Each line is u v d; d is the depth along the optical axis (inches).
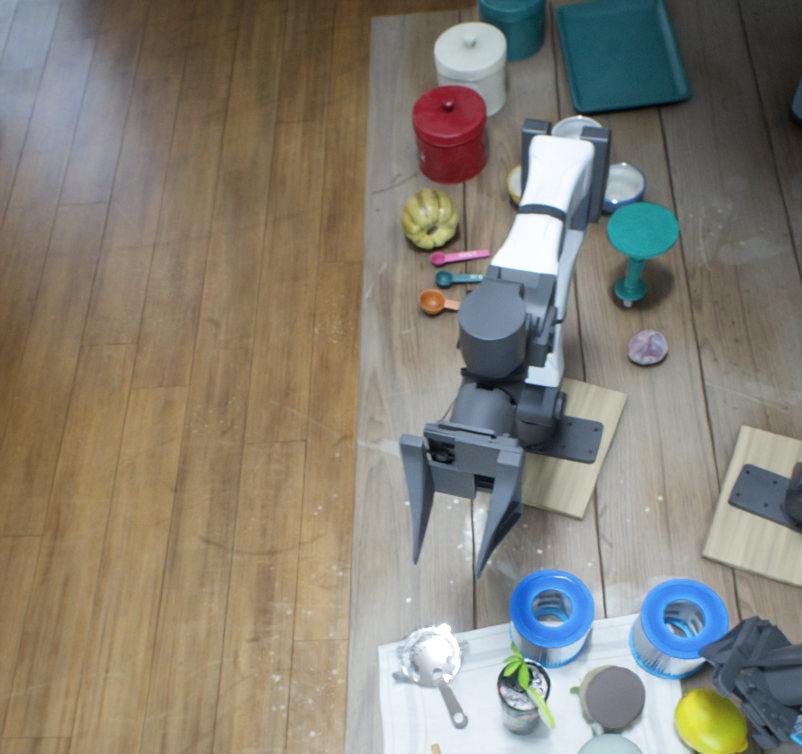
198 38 111.99
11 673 77.87
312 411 86.46
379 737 40.57
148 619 78.79
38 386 91.01
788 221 50.95
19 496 85.57
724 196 52.09
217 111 105.93
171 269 96.01
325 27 110.53
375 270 52.26
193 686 75.75
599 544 43.62
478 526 44.59
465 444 25.50
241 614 78.13
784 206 51.46
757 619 31.17
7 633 79.54
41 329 94.19
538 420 41.06
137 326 93.10
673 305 49.15
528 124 31.55
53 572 81.71
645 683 40.41
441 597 43.17
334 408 86.36
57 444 87.72
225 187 100.45
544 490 44.51
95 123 107.10
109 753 73.98
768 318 48.18
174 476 84.84
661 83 56.42
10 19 117.34
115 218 100.06
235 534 81.55
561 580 38.85
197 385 89.12
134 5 116.07
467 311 25.29
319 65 107.65
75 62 112.31
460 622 42.53
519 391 27.95
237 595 78.94
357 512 45.58
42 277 97.33
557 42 59.05
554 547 43.71
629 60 57.58
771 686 29.07
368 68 106.58
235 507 82.76
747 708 29.21
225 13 113.57
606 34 58.83
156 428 87.39
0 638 79.40
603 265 50.79
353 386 87.24
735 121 54.52
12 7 118.40
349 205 97.47
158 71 110.04
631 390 47.09
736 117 54.65
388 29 61.25
